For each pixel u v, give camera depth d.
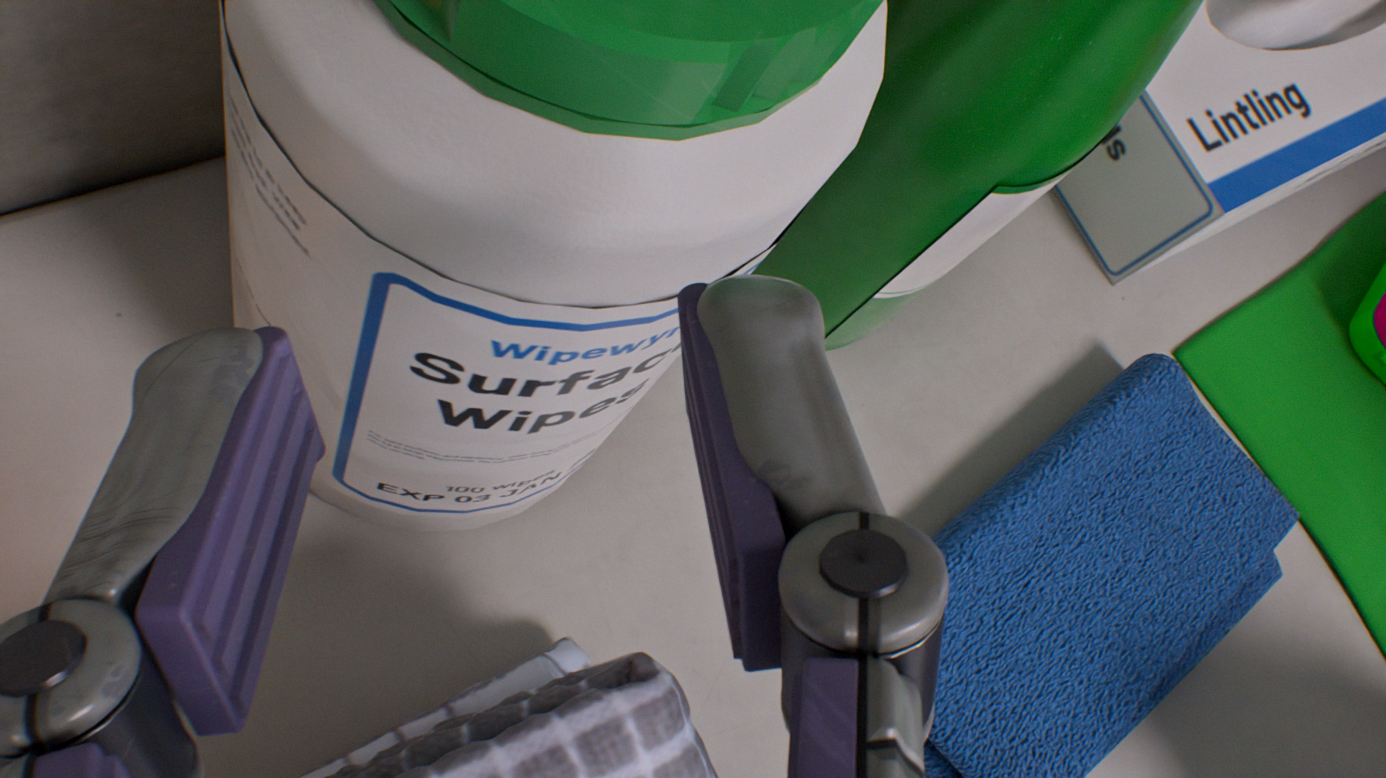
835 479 0.090
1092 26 0.215
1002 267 0.364
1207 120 0.343
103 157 0.273
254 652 0.094
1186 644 0.319
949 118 0.231
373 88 0.131
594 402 0.200
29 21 0.221
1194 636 0.320
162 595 0.084
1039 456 0.326
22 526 0.248
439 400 0.190
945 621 0.296
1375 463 0.388
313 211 0.153
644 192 0.138
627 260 0.145
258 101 0.147
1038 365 0.355
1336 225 0.424
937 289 0.352
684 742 0.205
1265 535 0.341
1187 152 0.336
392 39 0.130
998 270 0.363
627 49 0.118
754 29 0.123
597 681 0.207
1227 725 0.335
